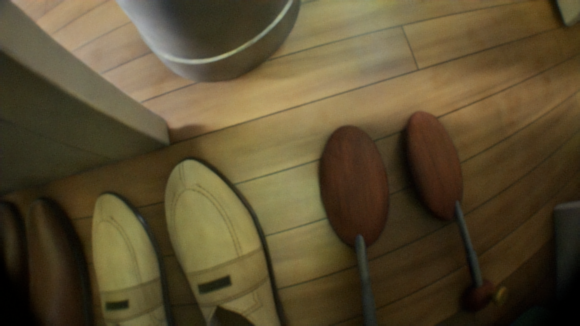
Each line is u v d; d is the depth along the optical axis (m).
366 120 0.332
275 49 0.347
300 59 0.350
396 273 0.289
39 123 0.159
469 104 0.334
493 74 0.343
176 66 0.311
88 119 0.186
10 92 0.111
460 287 0.279
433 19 0.362
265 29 0.301
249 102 0.339
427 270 0.288
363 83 0.342
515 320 0.254
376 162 0.291
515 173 0.309
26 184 0.280
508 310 0.261
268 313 0.238
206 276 0.239
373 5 0.367
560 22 0.369
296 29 0.360
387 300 0.281
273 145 0.327
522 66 0.346
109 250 0.256
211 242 0.258
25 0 0.404
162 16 0.217
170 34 0.246
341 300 0.284
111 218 0.270
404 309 0.277
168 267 0.293
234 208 0.282
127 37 0.364
